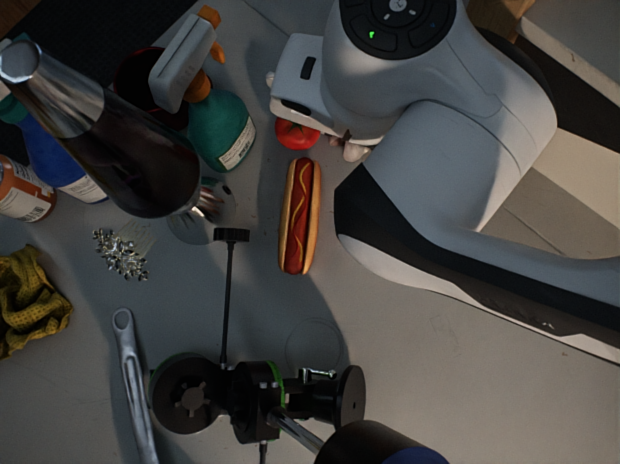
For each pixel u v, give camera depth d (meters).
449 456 0.548
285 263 0.586
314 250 0.594
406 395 0.567
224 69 0.684
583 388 0.552
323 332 0.591
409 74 0.302
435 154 0.316
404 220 0.306
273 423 0.464
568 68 0.353
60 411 0.595
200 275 0.619
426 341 0.578
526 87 0.319
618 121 0.389
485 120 0.316
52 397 0.600
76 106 0.316
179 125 0.650
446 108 0.325
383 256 0.320
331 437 0.325
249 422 0.485
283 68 0.447
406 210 0.309
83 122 0.327
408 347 0.579
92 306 0.622
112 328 0.613
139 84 0.653
